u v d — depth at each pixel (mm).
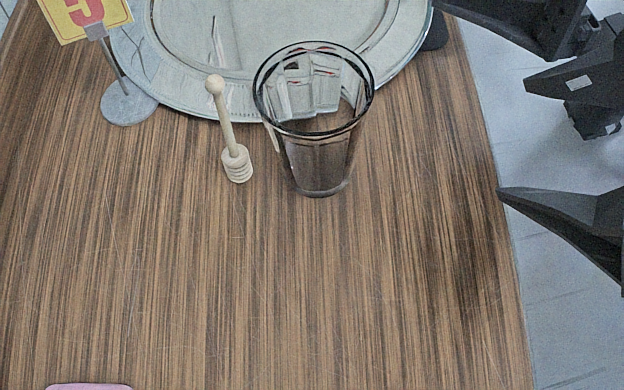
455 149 411
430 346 341
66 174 420
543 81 283
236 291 367
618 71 256
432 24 474
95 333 356
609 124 507
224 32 478
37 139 439
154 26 485
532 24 300
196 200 402
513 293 354
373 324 351
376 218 387
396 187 398
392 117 428
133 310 363
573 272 467
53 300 368
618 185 506
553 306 453
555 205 232
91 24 366
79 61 479
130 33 477
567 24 268
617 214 197
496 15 292
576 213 222
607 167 517
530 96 564
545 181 514
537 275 468
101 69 472
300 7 489
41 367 344
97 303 366
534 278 467
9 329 358
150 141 430
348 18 480
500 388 324
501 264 365
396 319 351
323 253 377
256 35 474
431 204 390
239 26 481
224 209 397
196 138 428
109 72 469
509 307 349
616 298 451
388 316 353
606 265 235
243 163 386
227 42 472
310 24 478
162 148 426
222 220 393
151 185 410
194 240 386
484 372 330
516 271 363
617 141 532
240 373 340
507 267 363
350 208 392
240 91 435
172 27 486
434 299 356
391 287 362
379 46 453
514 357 333
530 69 583
